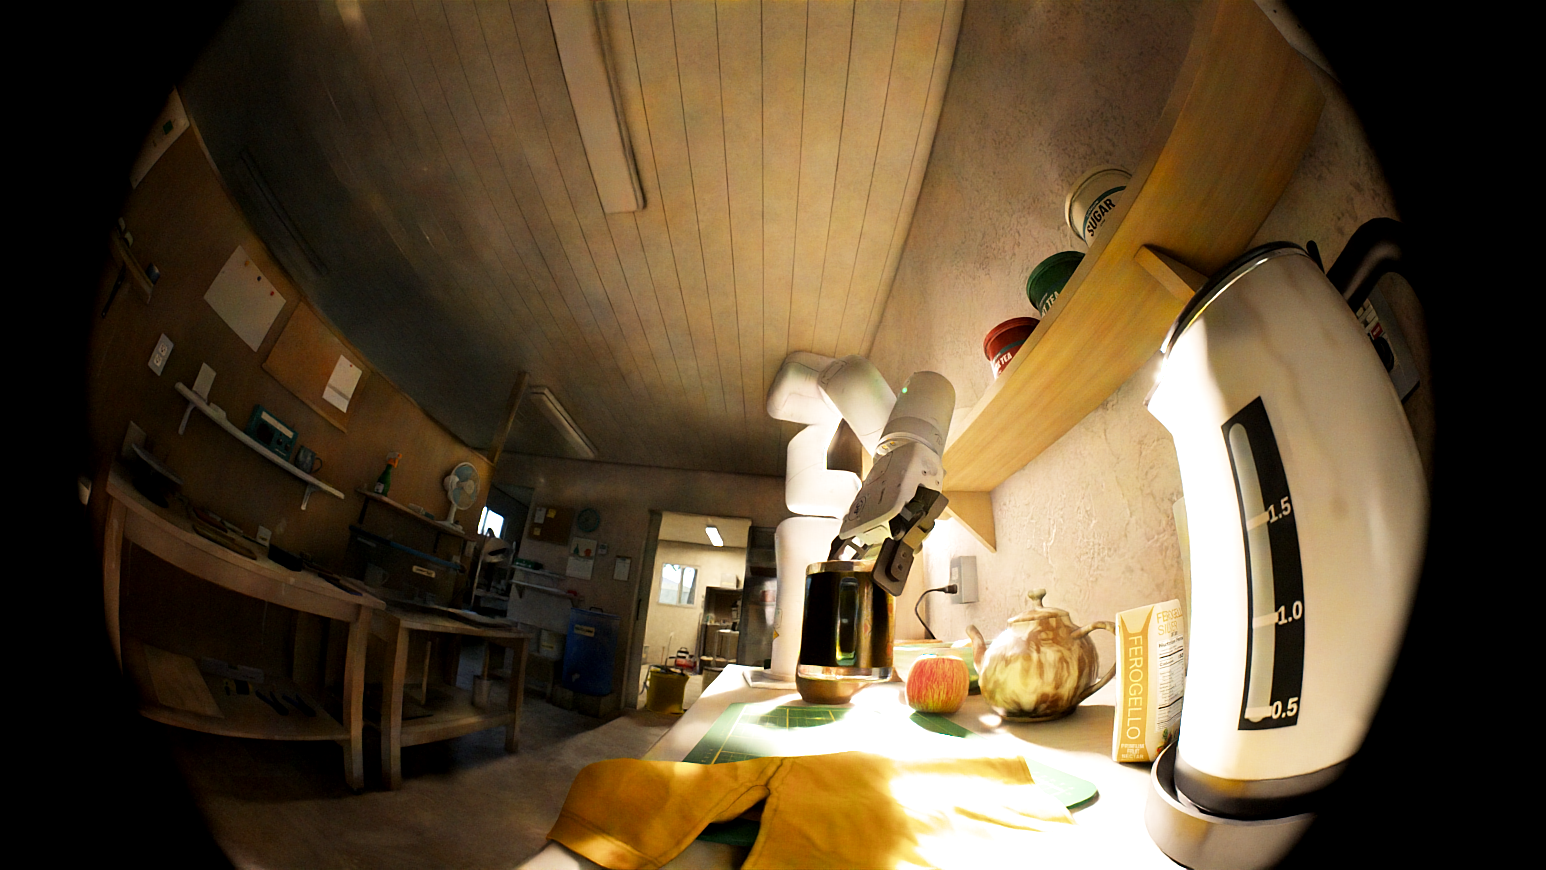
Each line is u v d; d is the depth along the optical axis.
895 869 0.087
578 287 1.962
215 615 0.386
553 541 3.800
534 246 1.700
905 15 0.753
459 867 0.484
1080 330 0.359
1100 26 0.270
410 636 1.498
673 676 3.427
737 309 2.067
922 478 0.357
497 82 0.940
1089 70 0.350
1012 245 0.744
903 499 0.336
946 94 0.964
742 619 2.432
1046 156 0.556
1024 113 0.588
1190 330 0.103
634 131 1.207
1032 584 0.626
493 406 3.278
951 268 1.104
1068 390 0.460
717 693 0.496
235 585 0.375
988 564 0.809
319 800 0.347
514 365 2.660
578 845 0.090
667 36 0.883
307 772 0.419
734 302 2.023
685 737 0.275
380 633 0.983
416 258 1.688
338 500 1.148
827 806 0.133
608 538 3.845
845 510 0.785
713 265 1.809
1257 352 0.066
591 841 0.095
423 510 1.545
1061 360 0.409
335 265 1.610
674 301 2.041
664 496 4.052
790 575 0.714
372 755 0.816
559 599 3.542
